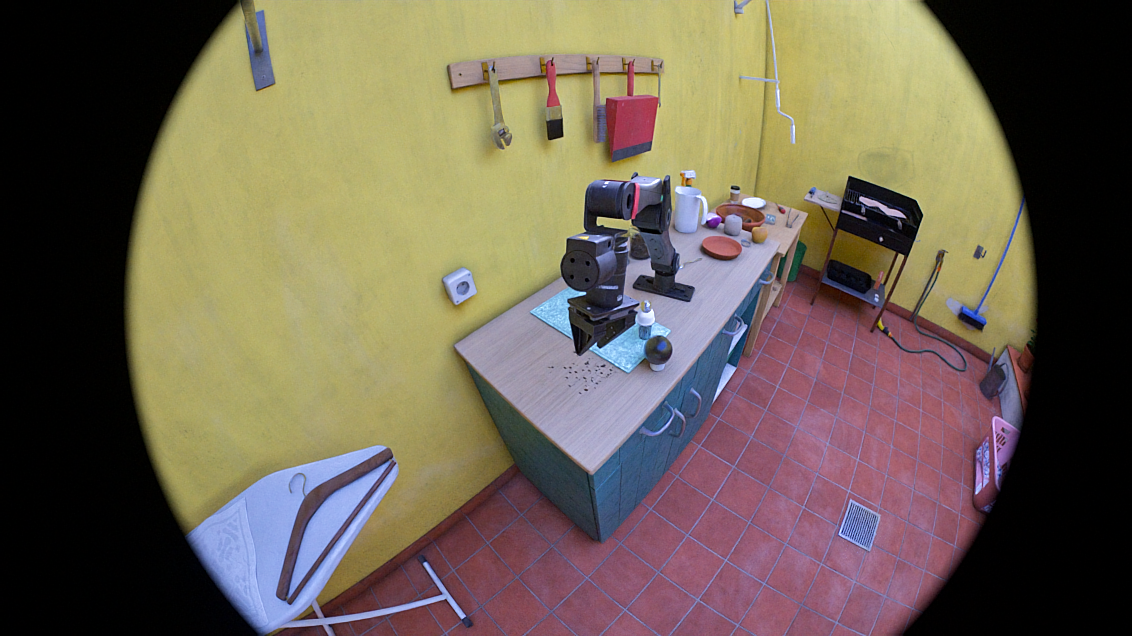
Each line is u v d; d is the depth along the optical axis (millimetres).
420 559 1055
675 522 1178
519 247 967
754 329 1736
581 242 419
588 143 994
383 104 529
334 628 733
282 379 558
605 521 923
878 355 1687
